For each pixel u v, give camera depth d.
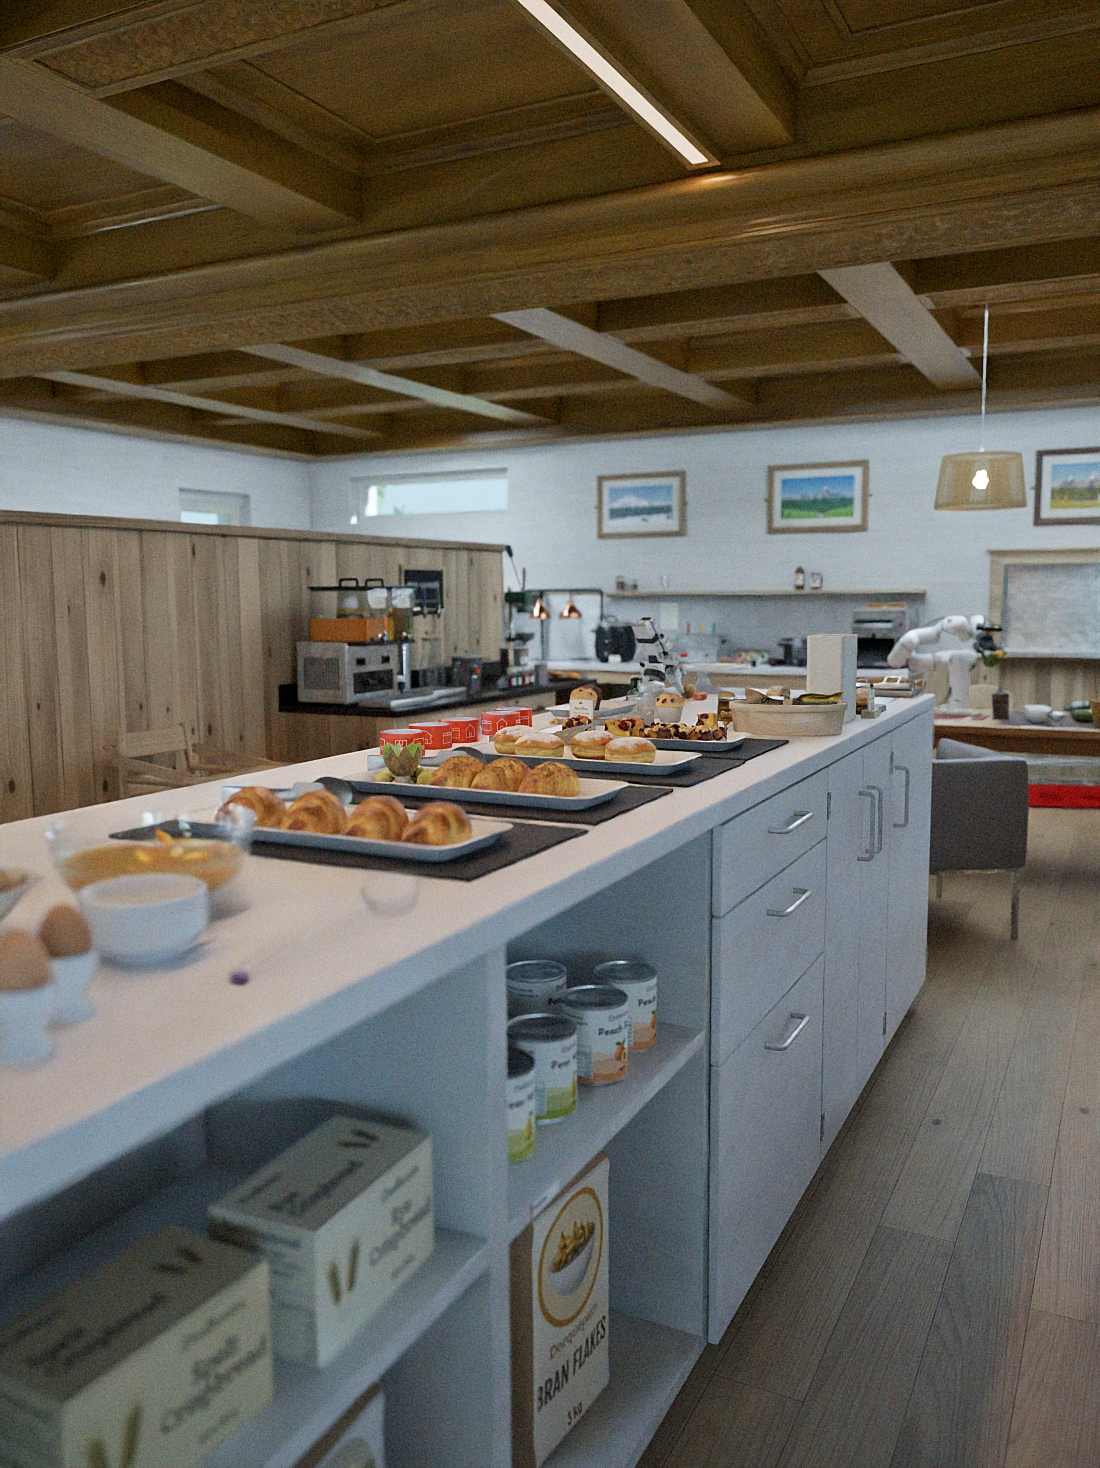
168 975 1.038
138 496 8.923
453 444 9.594
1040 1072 3.366
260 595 4.987
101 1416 0.875
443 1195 1.328
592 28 2.723
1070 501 7.881
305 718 5.058
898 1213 2.610
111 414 8.290
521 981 1.825
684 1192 1.980
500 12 3.111
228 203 4.002
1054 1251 2.455
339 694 5.011
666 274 4.224
